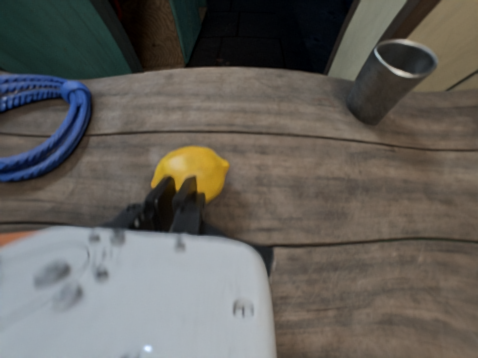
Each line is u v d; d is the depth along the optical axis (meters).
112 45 0.578
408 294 0.159
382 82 0.175
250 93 0.251
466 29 0.312
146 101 0.248
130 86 0.262
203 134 0.226
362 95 0.209
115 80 0.270
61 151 0.199
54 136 0.196
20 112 0.246
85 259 0.051
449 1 0.280
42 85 0.237
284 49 1.528
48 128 0.235
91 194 0.197
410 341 0.146
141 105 0.246
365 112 0.221
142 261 0.054
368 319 0.151
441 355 0.145
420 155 0.221
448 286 0.162
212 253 0.063
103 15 0.495
